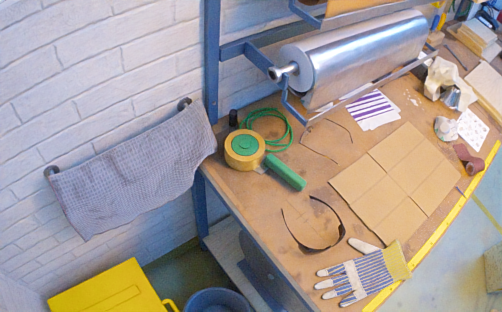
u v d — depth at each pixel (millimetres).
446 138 1023
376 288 712
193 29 705
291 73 793
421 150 992
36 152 645
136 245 1281
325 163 940
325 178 910
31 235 811
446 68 1117
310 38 761
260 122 1013
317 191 883
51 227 853
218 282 1571
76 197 710
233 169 905
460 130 1083
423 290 1569
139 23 604
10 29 415
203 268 1609
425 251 786
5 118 526
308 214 840
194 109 827
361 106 1093
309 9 890
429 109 1131
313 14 918
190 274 1583
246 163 867
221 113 1009
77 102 639
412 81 1223
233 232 1532
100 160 718
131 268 1127
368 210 849
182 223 1397
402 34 883
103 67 624
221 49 770
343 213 848
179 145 816
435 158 978
